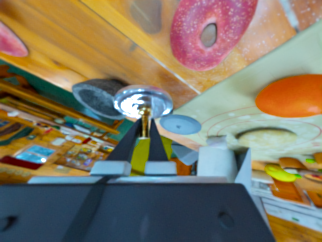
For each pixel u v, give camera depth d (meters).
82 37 0.162
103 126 1.919
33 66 0.263
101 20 0.135
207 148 0.411
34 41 0.193
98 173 0.062
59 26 0.156
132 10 0.118
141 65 0.178
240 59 0.132
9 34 0.182
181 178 0.065
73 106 2.375
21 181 2.954
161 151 0.080
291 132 0.207
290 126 0.209
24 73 1.663
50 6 0.136
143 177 0.064
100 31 0.147
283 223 1.723
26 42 0.200
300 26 0.097
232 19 0.091
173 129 0.358
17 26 0.175
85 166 3.892
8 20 0.170
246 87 0.162
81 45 0.174
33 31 0.175
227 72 0.150
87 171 3.753
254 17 0.099
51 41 0.183
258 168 0.507
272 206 1.863
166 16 0.115
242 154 0.397
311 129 0.201
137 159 1.742
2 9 0.156
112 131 2.037
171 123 0.324
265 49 0.118
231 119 0.238
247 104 0.190
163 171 0.065
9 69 1.678
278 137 0.210
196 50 0.120
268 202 1.939
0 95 1.710
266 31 0.105
